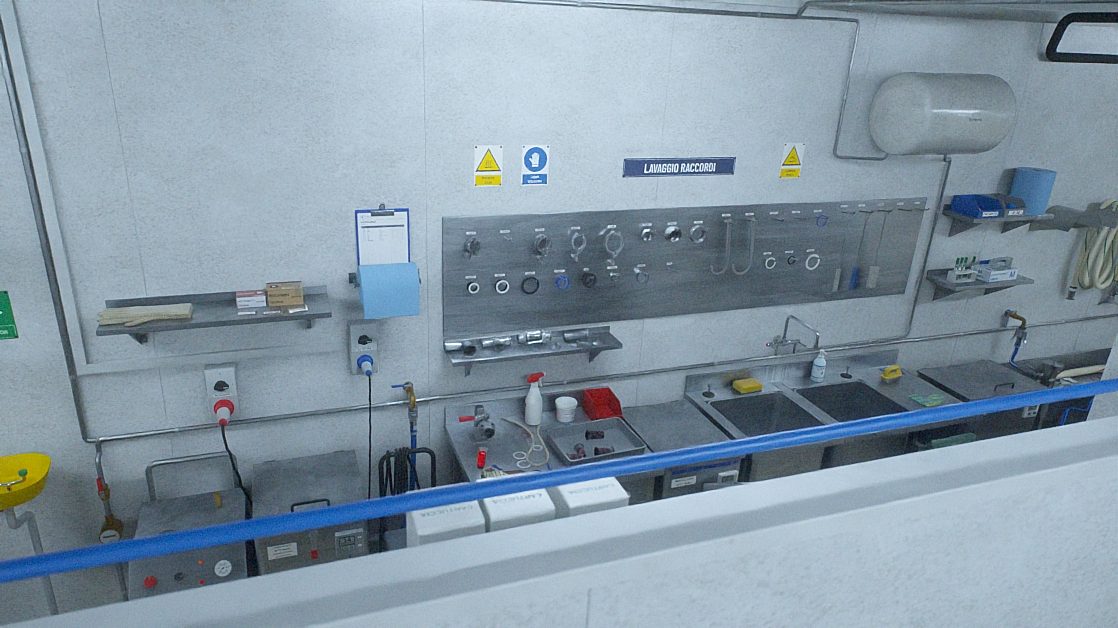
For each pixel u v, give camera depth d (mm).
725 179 3755
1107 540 1145
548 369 3803
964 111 3593
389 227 3243
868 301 4400
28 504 3154
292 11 2826
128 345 3059
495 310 3559
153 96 2771
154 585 2901
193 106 2827
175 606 711
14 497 2770
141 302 3009
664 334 3975
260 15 2794
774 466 3784
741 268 3972
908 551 981
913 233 4305
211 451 3344
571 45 3239
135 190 2863
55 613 3241
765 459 3743
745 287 4028
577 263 3620
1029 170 4297
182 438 3277
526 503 929
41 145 2689
